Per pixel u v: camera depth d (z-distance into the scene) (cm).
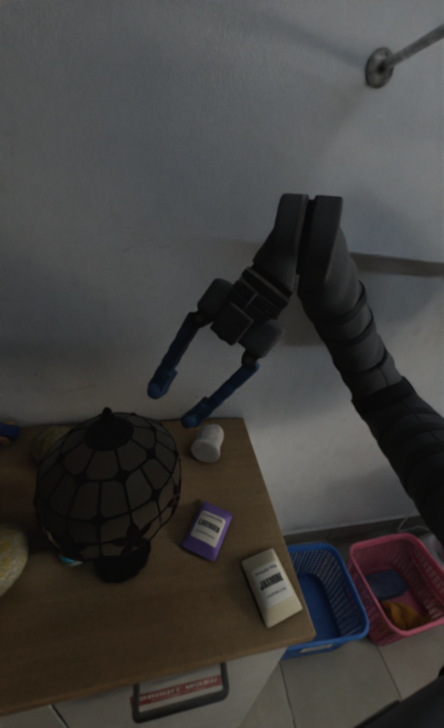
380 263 71.8
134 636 41.6
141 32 43.8
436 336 88.3
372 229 66.9
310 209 26.4
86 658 39.1
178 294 65.7
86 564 48.8
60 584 45.9
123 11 42.4
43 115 46.3
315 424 98.1
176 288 64.9
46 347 65.9
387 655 106.3
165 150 51.8
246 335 30.6
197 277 64.5
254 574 49.4
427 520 29.4
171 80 47.2
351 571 116.0
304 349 80.8
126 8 42.3
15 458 65.3
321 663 102.2
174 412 83.1
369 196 62.9
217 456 68.8
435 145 60.3
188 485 64.6
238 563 51.8
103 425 35.2
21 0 40.0
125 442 35.2
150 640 41.5
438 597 114.5
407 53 45.2
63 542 31.9
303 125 53.9
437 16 49.7
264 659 51.5
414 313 82.0
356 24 48.2
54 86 44.9
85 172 51.1
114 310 64.6
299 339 78.7
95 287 61.3
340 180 60.1
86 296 61.9
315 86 51.3
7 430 68.0
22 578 46.0
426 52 52.0
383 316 80.4
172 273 63.0
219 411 86.4
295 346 79.7
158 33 44.2
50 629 41.2
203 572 49.9
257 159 55.3
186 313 68.4
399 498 137.6
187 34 44.9
